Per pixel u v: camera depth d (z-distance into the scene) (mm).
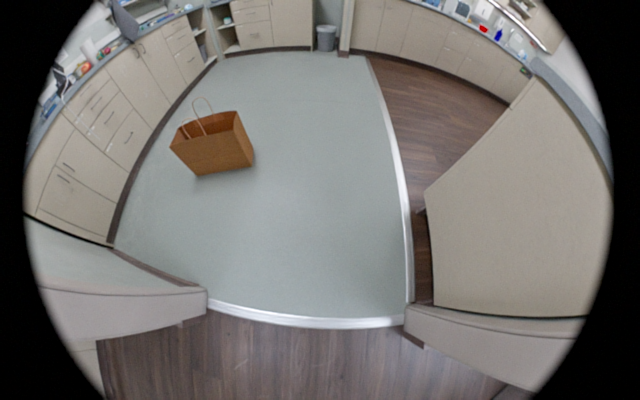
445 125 1251
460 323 330
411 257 786
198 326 602
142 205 869
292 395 477
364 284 737
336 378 529
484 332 230
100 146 565
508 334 160
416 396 434
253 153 1046
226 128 885
